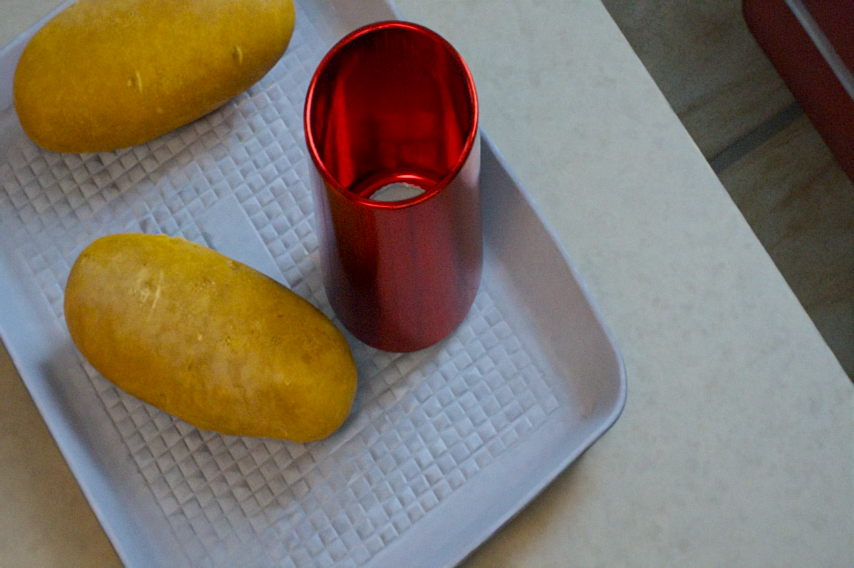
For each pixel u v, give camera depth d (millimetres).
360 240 930
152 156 1043
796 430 978
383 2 1053
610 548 954
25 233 1026
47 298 1012
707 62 1968
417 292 956
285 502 963
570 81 1062
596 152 1044
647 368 993
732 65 1967
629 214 1029
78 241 1024
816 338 999
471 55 1069
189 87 1015
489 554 954
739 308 1006
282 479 968
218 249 1020
